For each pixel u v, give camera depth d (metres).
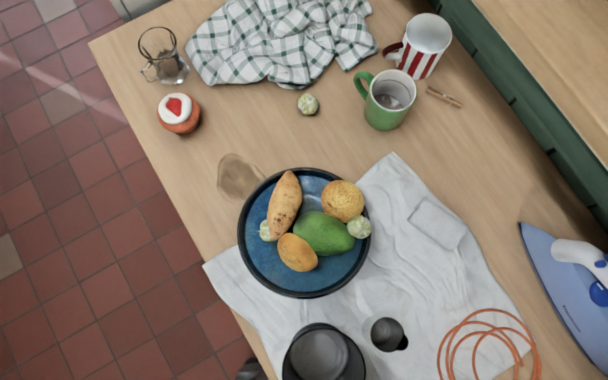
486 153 0.829
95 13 1.947
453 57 0.880
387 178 0.816
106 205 1.726
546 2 0.311
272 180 0.760
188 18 0.904
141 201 1.731
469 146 0.832
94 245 1.687
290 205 0.706
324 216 0.721
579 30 0.305
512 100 0.852
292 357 0.735
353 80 0.809
